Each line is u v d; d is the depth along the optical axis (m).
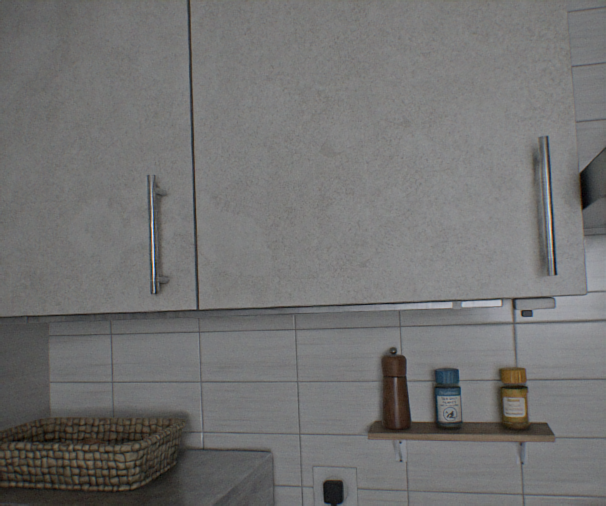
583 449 1.029
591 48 1.051
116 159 0.913
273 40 0.857
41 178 0.946
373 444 1.120
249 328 1.190
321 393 1.148
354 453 1.128
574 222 0.748
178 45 0.895
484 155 0.778
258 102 0.859
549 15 0.765
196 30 0.888
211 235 0.869
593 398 1.028
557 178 0.755
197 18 0.889
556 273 0.711
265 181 0.852
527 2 0.772
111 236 0.910
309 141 0.838
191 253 0.876
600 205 0.737
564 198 0.752
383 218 0.808
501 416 1.065
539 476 1.045
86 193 0.924
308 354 1.158
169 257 0.884
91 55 0.932
